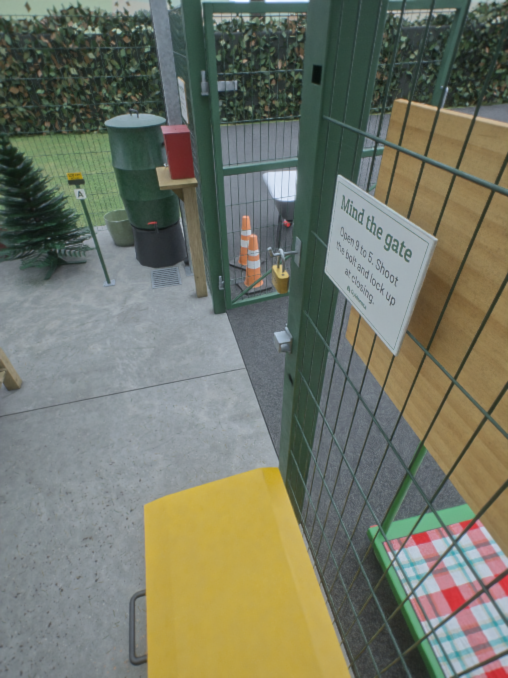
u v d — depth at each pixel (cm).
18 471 186.3
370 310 53.3
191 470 184.7
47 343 263.0
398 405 61.2
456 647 116.2
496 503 44.3
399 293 45.7
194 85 190.7
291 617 91.9
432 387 51.8
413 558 135.1
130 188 299.1
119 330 273.4
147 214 312.8
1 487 180.0
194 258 281.9
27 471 186.1
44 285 324.2
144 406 217.0
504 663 113.5
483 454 44.8
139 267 347.1
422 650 116.9
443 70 227.1
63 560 154.6
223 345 258.3
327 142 59.9
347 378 66.8
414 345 54.1
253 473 121.4
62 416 212.4
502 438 41.6
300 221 74.4
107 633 135.9
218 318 283.0
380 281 49.4
